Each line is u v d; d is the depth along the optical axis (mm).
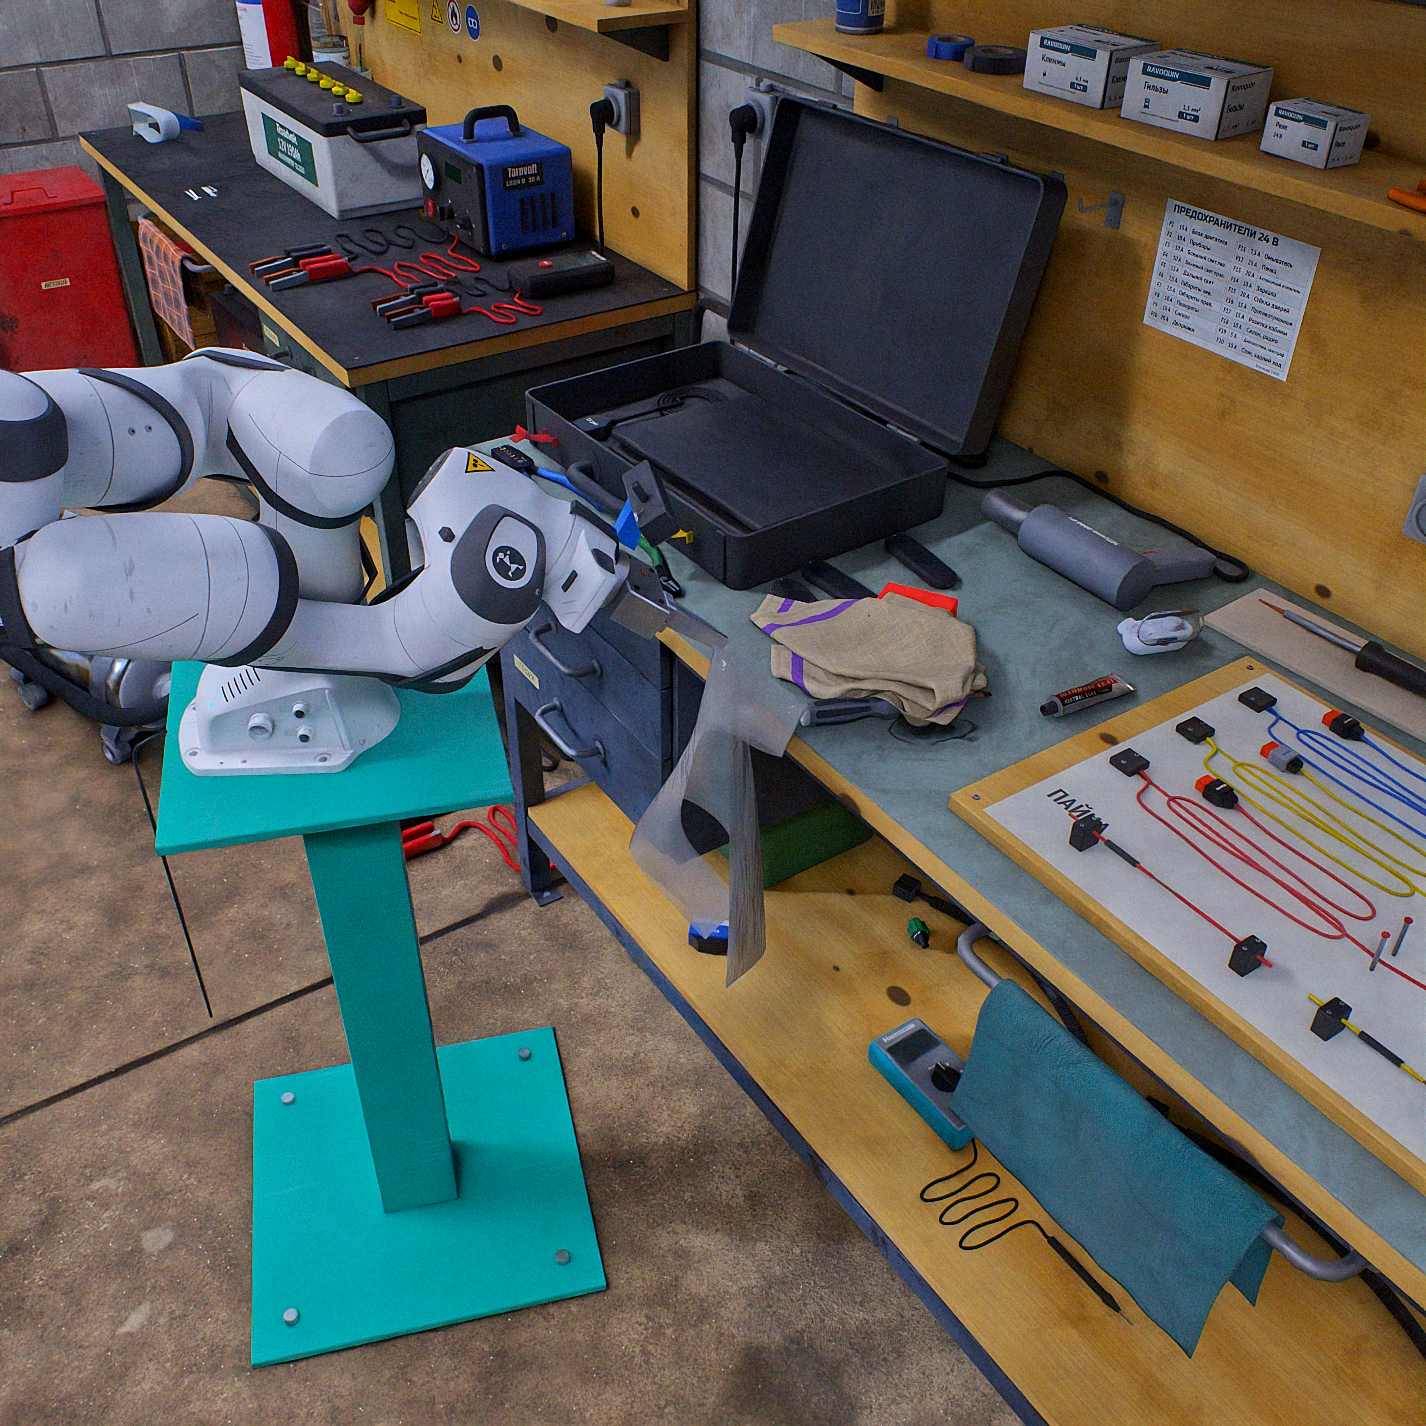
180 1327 1789
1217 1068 1087
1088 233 1738
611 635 1765
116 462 1108
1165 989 1152
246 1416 1699
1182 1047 1103
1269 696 1440
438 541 1188
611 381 1996
